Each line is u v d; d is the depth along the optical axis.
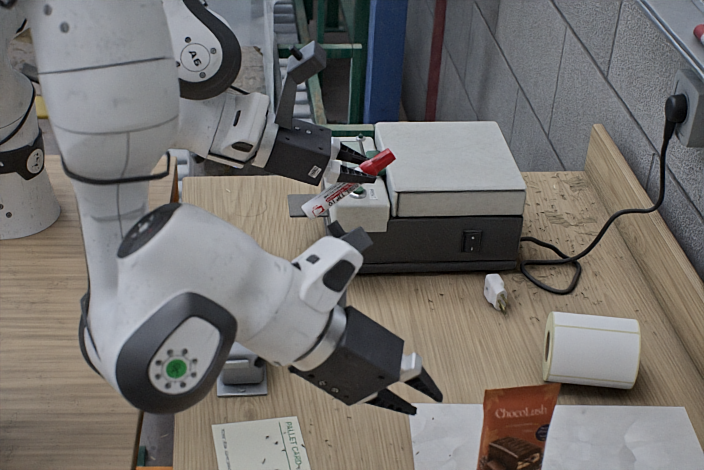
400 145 1.606
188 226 0.944
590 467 1.285
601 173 1.783
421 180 1.525
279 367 1.413
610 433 1.335
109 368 0.952
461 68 3.017
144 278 0.940
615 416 1.360
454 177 1.536
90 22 0.871
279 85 2.142
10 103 1.544
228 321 0.955
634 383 1.366
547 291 1.575
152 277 0.939
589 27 1.972
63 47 0.878
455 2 3.073
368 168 1.431
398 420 1.340
